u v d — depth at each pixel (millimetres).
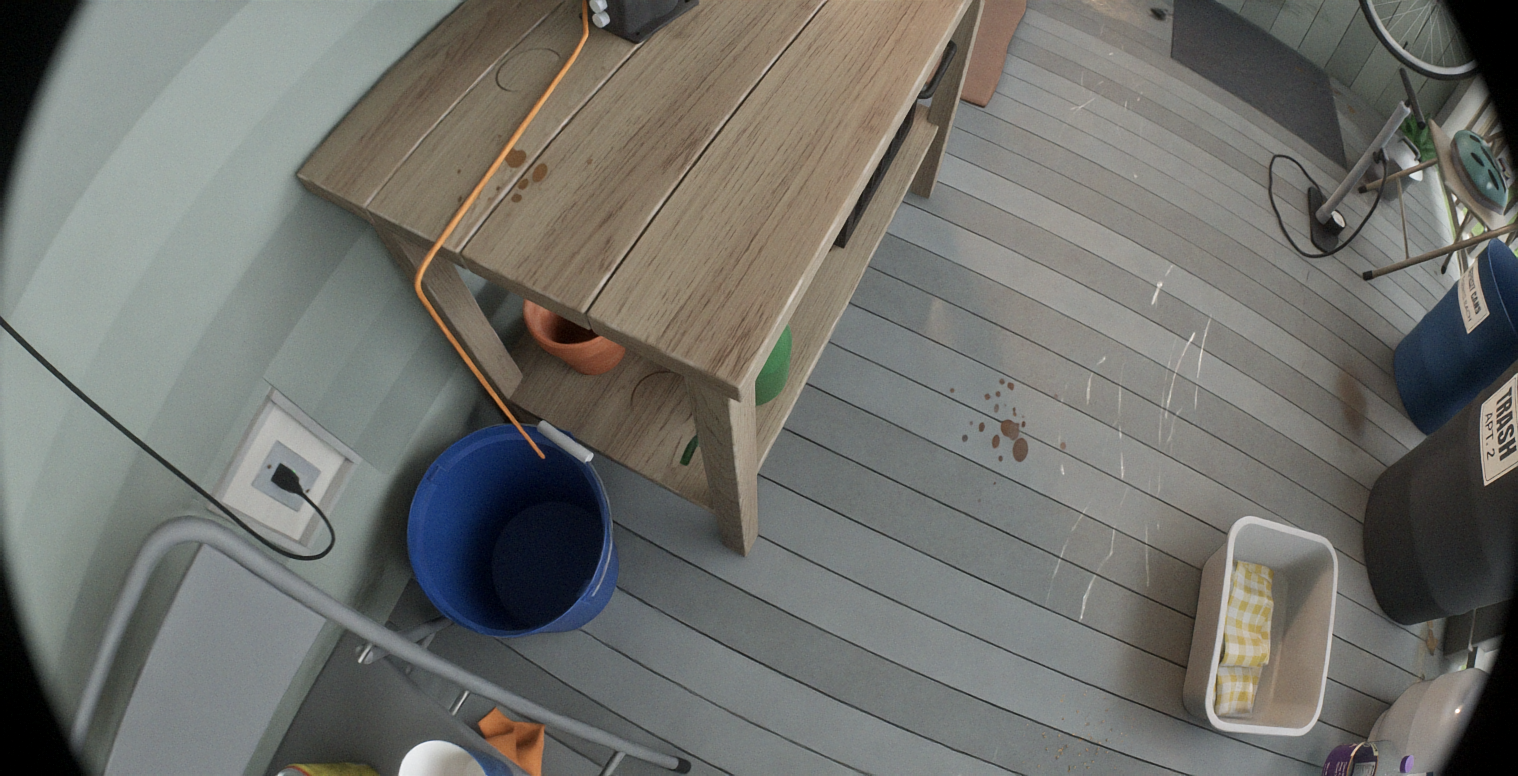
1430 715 744
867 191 1191
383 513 1000
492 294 1062
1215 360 1340
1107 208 1502
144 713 370
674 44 631
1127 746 1023
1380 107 1794
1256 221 1512
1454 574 819
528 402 1063
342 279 741
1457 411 1101
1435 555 878
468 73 624
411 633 765
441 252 549
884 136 578
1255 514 1193
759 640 1127
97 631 462
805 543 1195
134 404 481
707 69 614
